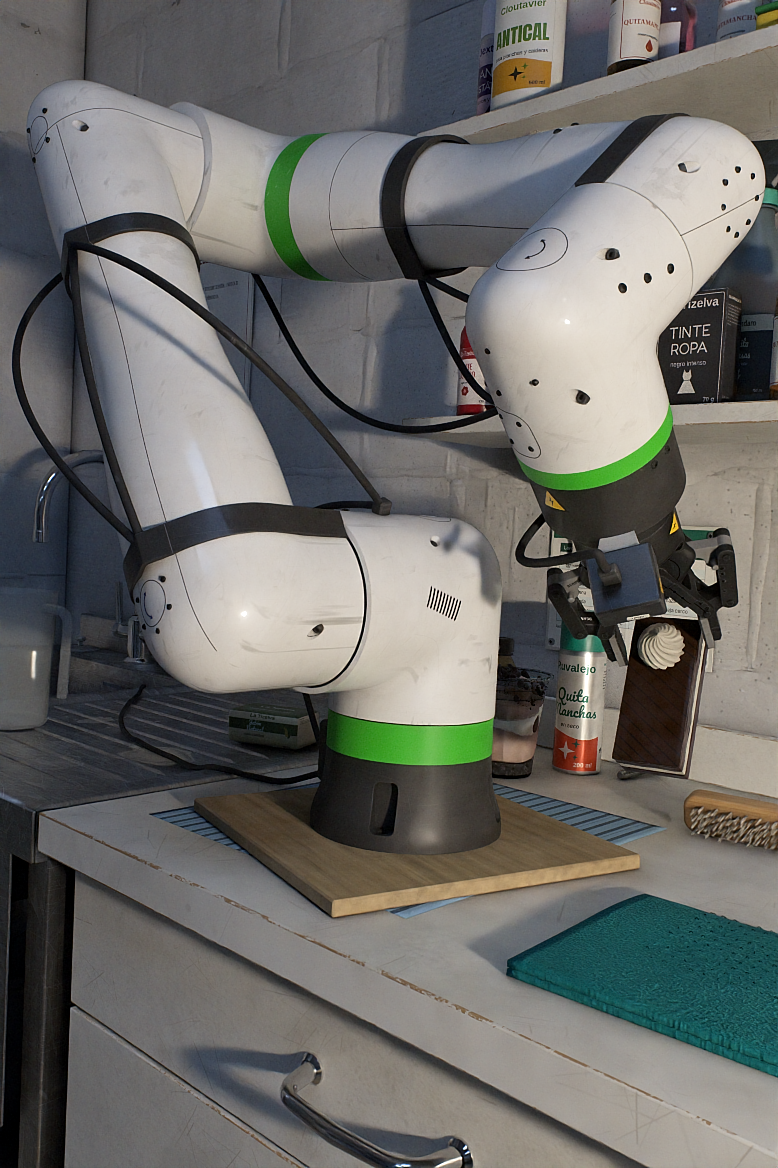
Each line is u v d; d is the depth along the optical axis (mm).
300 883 712
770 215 1007
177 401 706
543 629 1273
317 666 713
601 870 784
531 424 630
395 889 697
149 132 825
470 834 791
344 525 736
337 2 1531
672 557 744
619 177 619
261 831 812
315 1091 687
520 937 657
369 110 1483
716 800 898
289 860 746
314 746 1224
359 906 680
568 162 675
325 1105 681
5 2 1908
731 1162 449
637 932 649
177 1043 797
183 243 794
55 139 800
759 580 1083
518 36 1099
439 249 793
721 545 740
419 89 1417
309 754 1151
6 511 1978
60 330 2032
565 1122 509
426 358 1407
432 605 757
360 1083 658
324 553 707
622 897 740
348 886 698
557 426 623
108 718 1328
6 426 1967
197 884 723
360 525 745
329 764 824
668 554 720
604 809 979
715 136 634
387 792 792
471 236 756
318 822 815
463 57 1363
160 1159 812
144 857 774
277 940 660
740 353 1000
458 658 785
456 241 773
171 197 808
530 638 1286
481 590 797
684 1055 517
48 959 918
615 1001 554
